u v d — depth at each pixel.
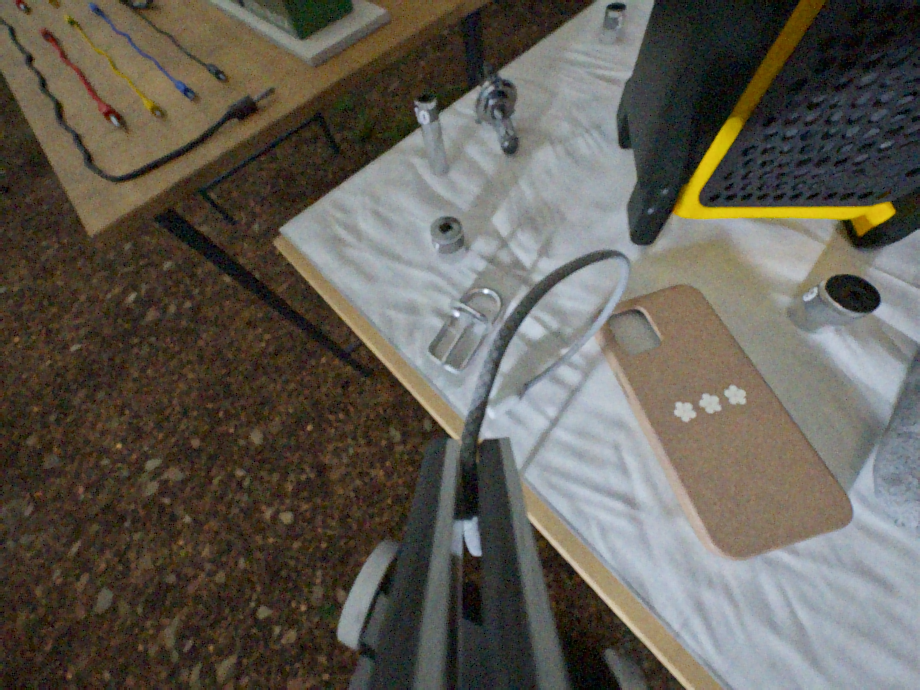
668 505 0.177
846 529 0.165
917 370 0.179
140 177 0.357
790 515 0.161
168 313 1.258
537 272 0.248
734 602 0.158
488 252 0.261
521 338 0.227
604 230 0.257
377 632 0.610
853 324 0.205
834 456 0.178
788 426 0.176
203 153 0.362
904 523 0.152
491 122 0.326
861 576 0.157
